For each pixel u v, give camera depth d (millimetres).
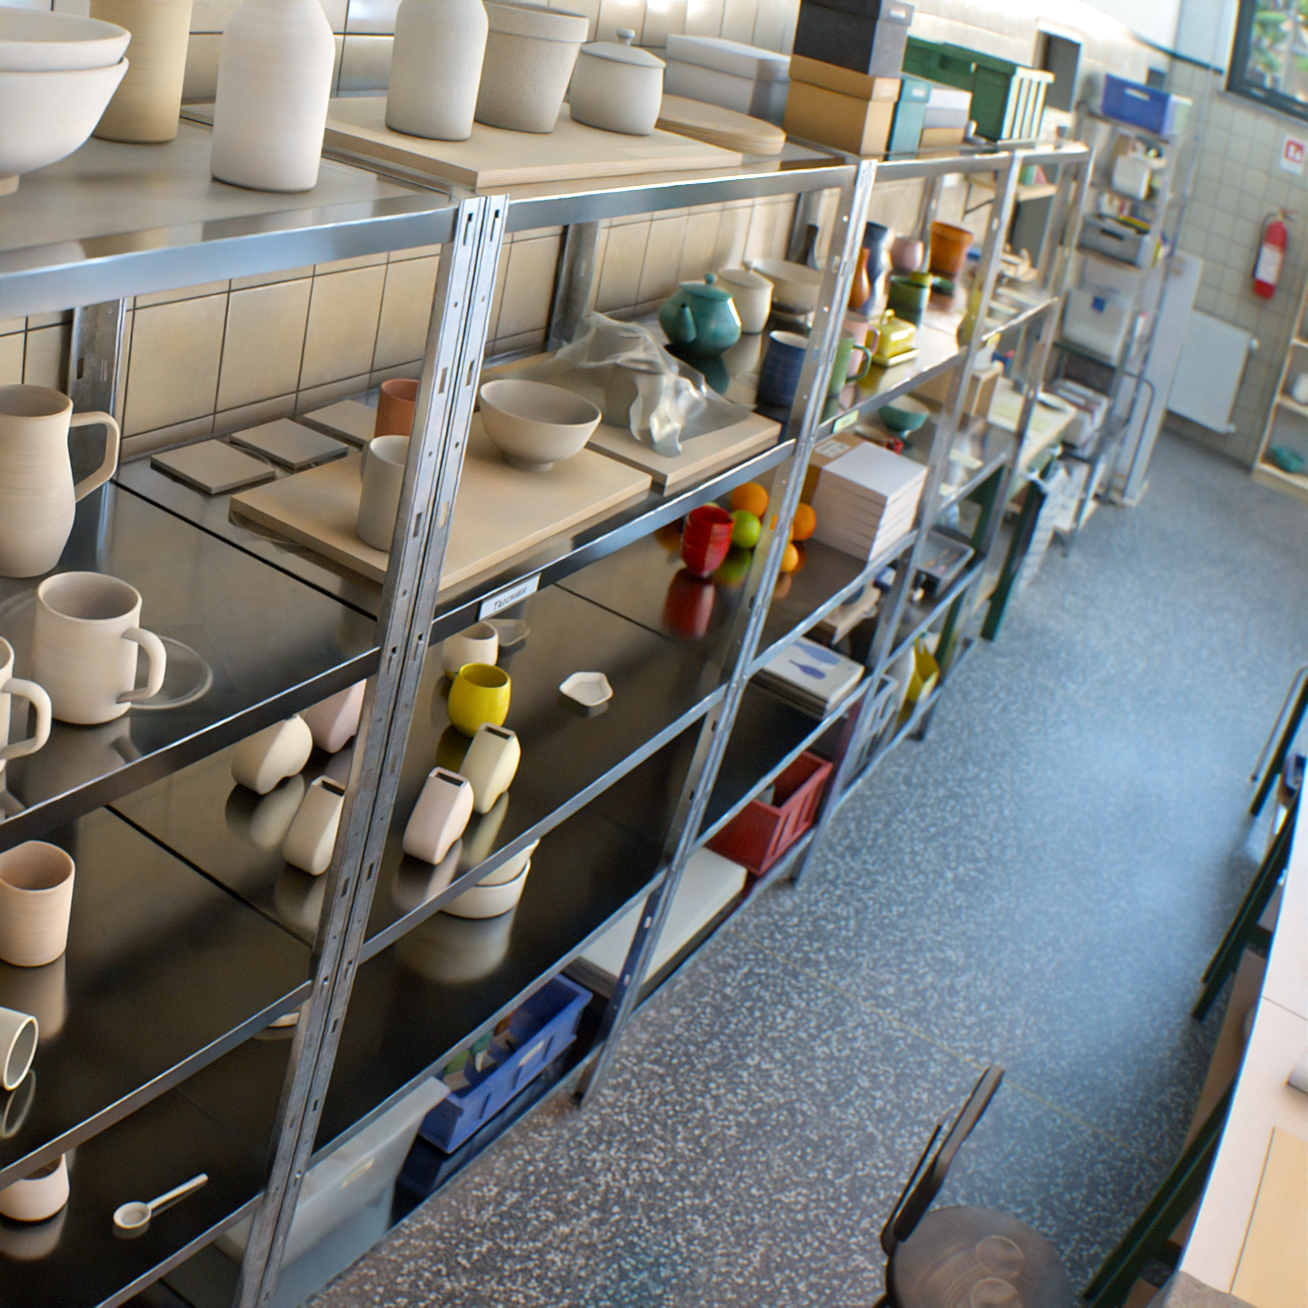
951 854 3433
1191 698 4324
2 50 933
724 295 2301
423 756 1942
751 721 2805
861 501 2656
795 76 1991
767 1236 2307
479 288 1251
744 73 2071
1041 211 5031
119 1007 1463
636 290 2494
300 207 1118
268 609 1402
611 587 2459
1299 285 6520
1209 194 6825
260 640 1347
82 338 1578
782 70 2129
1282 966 1821
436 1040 1950
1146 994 2906
